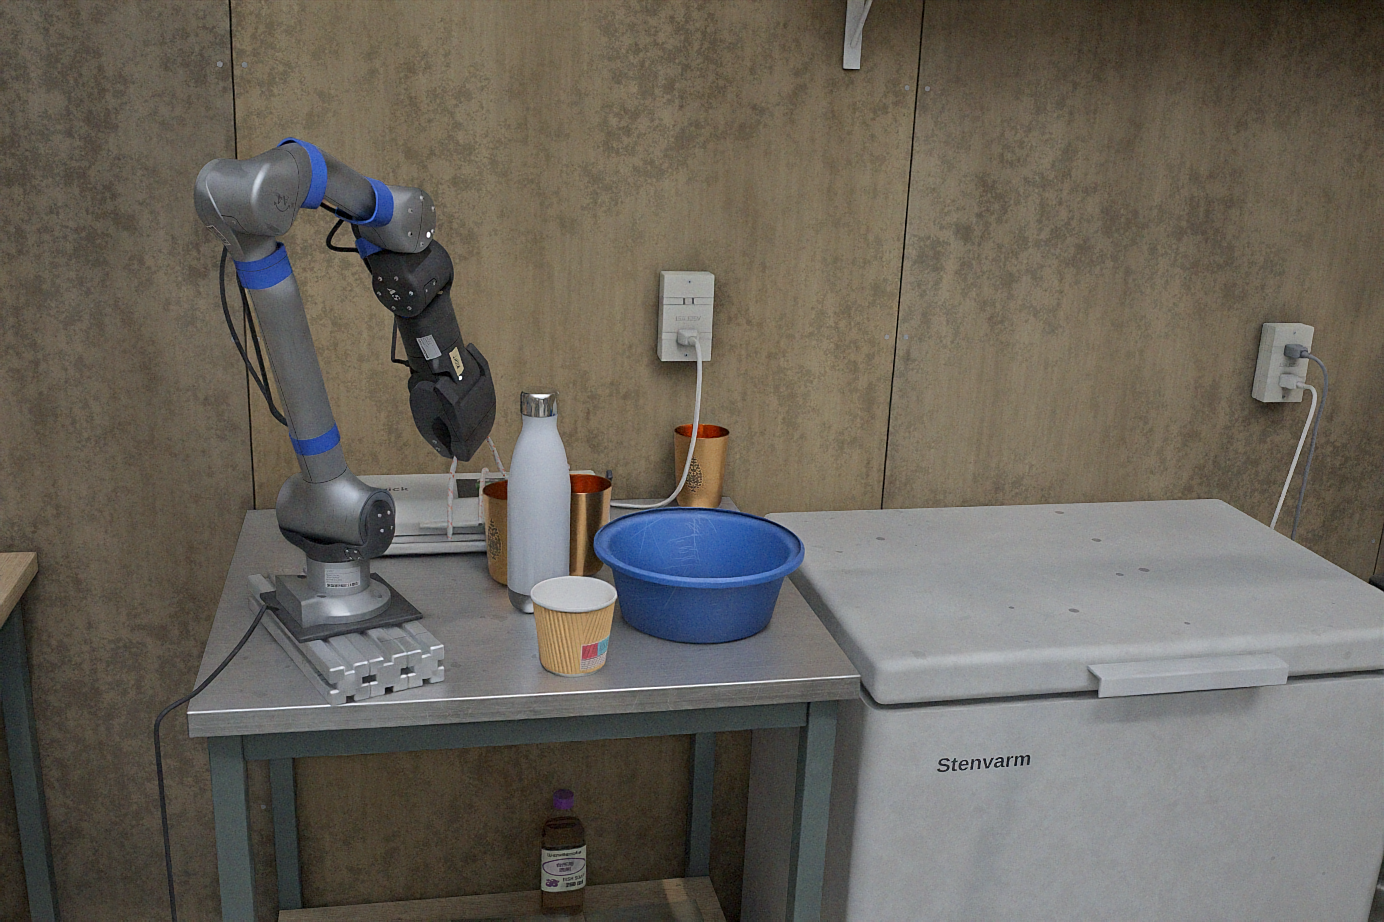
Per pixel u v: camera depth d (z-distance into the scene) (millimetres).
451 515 1608
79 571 1818
